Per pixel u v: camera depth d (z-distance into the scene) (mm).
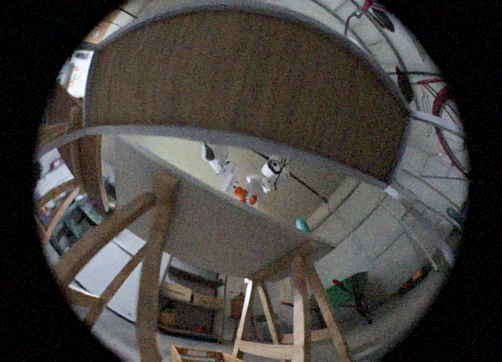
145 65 154
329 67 183
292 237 497
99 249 119
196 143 1947
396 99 181
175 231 467
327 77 197
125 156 294
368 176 298
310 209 2745
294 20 115
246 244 507
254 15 118
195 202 389
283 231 472
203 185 376
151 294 130
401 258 670
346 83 197
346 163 306
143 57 139
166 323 638
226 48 168
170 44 140
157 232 248
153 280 156
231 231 461
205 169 2184
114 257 715
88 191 357
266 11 102
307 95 224
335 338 159
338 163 277
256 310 1630
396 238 883
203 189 365
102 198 386
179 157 2046
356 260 1334
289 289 2074
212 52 171
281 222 475
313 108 238
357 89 200
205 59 178
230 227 449
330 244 577
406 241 717
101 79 118
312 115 247
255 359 290
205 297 1203
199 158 2078
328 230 2175
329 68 184
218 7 89
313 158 270
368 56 121
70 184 218
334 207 2283
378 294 661
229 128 260
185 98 219
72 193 215
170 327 595
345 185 2305
